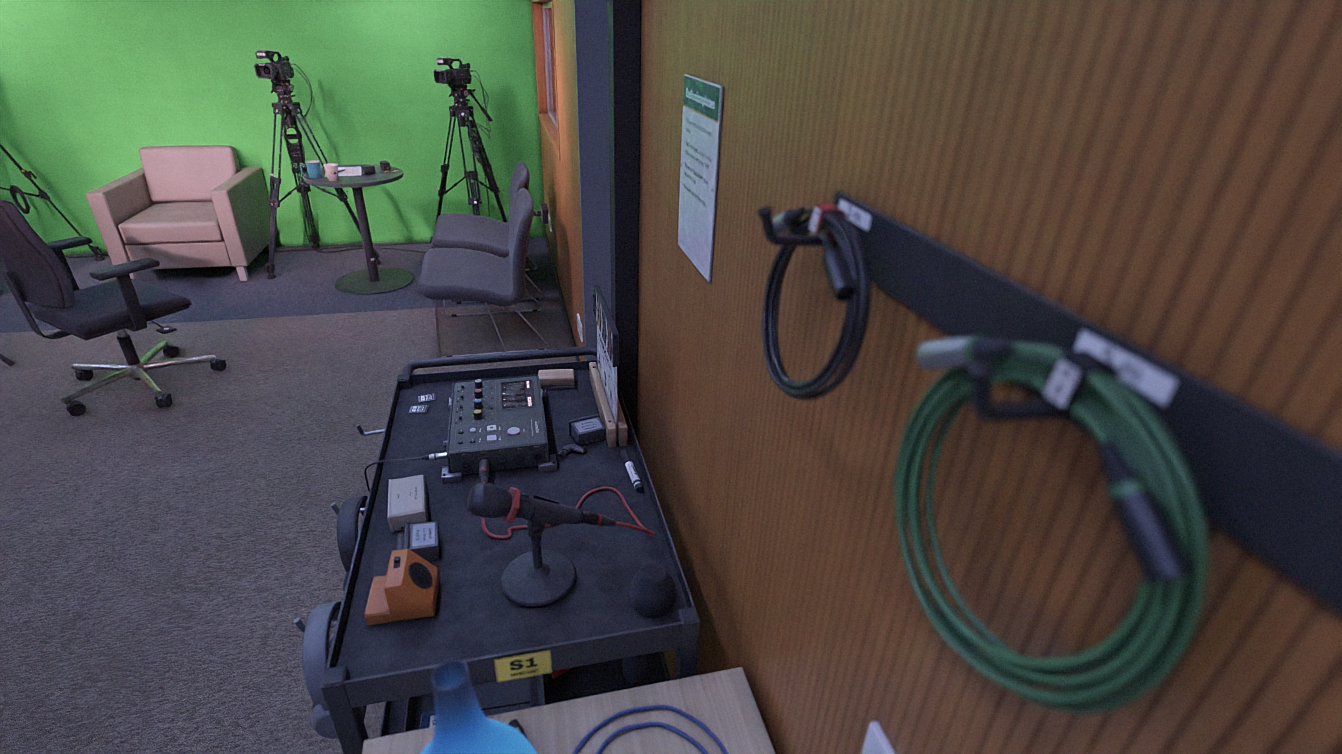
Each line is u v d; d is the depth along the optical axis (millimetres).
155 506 2501
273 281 4542
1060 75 381
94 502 2509
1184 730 341
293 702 1822
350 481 2672
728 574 1131
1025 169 412
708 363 1141
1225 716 319
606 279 2966
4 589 2131
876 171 577
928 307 512
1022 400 431
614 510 1274
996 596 472
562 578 1095
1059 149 386
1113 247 357
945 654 538
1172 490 304
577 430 1452
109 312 2900
